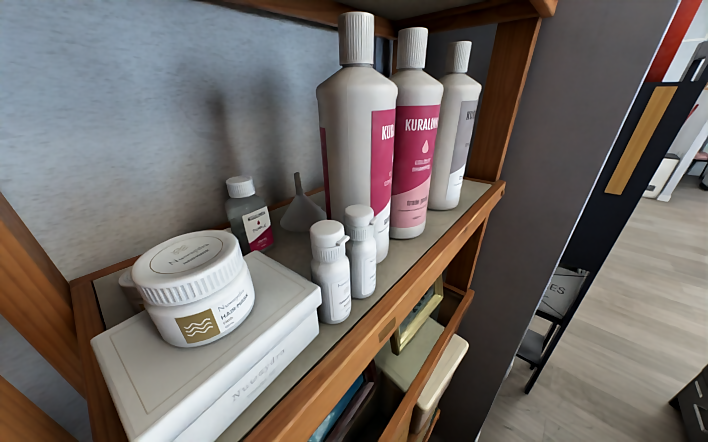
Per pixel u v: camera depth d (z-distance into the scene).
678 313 1.852
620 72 0.438
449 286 0.765
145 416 0.123
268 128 0.478
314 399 0.178
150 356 0.151
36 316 0.238
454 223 0.409
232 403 0.161
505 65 0.490
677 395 1.293
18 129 0.263
